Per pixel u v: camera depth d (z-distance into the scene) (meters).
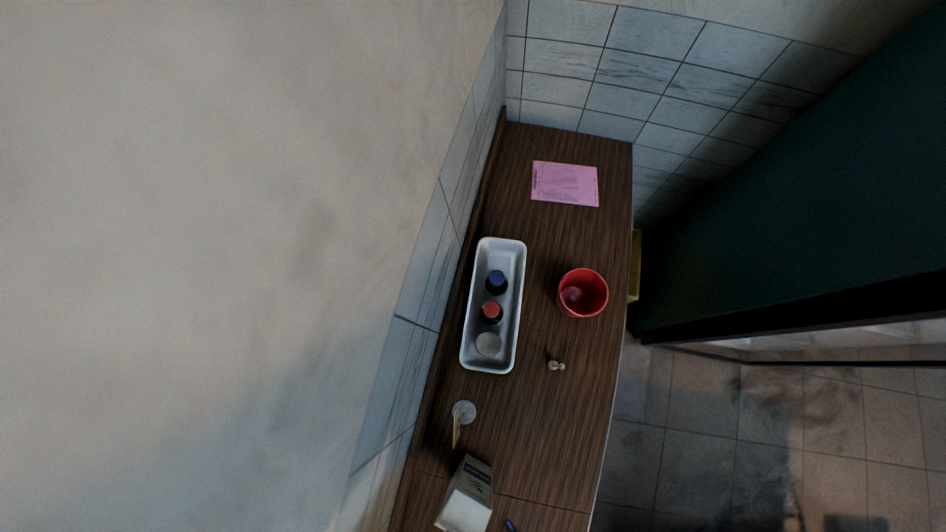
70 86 0.053
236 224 0.113
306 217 0.158
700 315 0.828
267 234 0.132
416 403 0.529
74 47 0.051
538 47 0.638
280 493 0.168
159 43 0.068
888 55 0.361
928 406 1.026
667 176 0.936
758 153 0.670
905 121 0.336
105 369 0.071
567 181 0.749
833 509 0.959
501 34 0.565
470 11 0.340
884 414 1.049
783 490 1.017
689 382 1.224
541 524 0.511
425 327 0.487
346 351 0.236
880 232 0.362
